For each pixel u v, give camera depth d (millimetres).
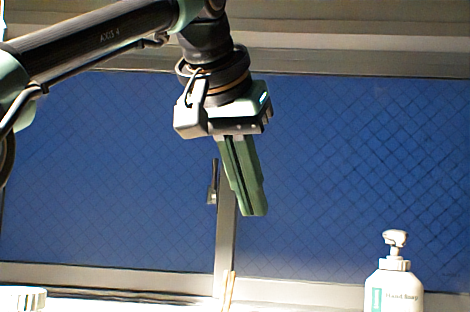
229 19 1071
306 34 1060
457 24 1032
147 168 1196
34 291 974
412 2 1047
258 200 728
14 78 405
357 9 1055
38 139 1223
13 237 1209
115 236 1190
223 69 630
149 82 1212
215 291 1126
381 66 1135
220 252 1131
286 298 1113
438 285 1097
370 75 1140
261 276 1128
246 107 651
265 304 1123
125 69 1213
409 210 1113
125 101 1213
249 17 1072
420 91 1131
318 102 1147
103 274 1178
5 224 1213
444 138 1119
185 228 1178
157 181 1192
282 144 1147
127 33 515
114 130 1210
